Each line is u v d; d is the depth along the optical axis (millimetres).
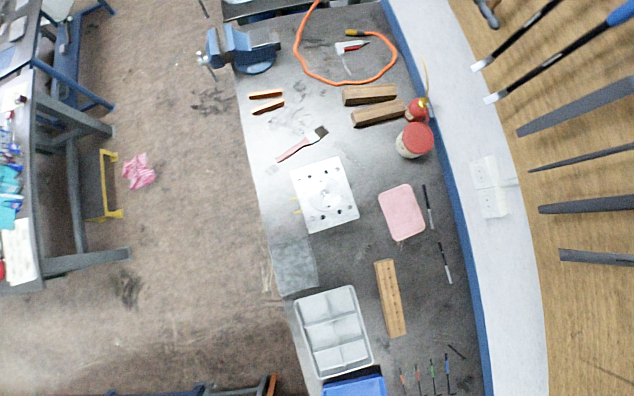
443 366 855
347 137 928
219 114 1805
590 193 348
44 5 1630
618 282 309
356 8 982
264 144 921
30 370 1578
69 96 1640
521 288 615
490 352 799
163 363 1633
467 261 874
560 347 445
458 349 862
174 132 1788
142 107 1804
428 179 919
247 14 972
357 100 910
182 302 1680
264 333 1671
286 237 893
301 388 1637
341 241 894
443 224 905
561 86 355
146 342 1644
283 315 1685
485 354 824
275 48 899
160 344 1646
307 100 938
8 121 970
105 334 1640
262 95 918
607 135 296
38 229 1009
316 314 868
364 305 875
